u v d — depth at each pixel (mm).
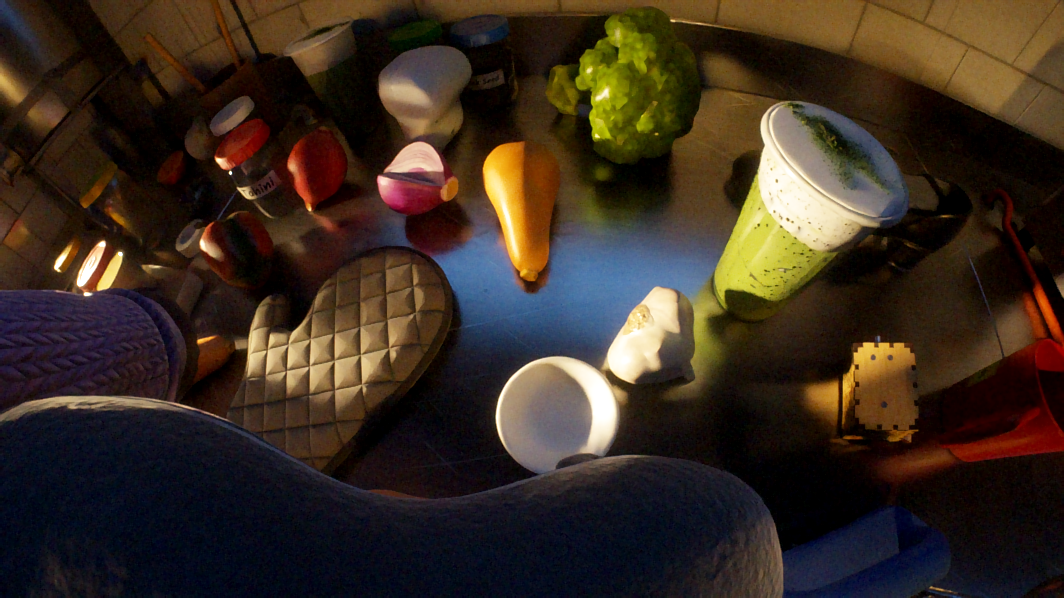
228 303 336
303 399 238
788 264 171
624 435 221
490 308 287
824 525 154
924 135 305
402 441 240
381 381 240
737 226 211
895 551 104
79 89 359
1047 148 172
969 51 183
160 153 650
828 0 254
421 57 321
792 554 130
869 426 152
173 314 188
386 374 242
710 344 242
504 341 270
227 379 286
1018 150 210
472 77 390
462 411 247
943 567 65
